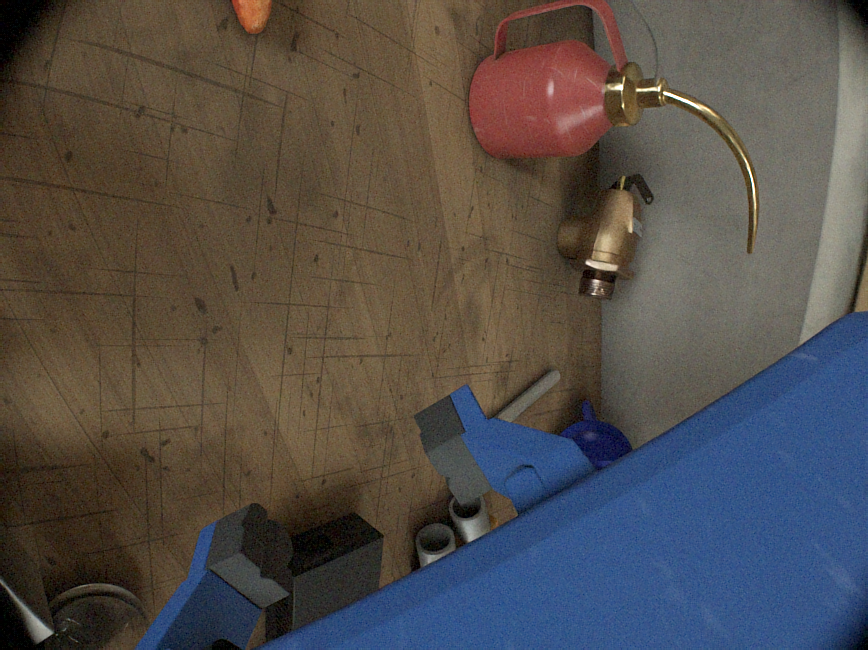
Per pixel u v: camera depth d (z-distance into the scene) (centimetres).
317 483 29.9
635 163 46.7
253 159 22.3
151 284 20.1
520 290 42.8
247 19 19.3
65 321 17.7
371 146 27.3
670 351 54.0
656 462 5.6
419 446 36.9
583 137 29.7
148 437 21.3
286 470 27.9
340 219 26.8
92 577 20.2
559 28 38.5
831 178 35.3
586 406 56.7
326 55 23.7
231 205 22.0
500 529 5.9
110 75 16.8
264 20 19.7
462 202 34.3
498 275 39.7
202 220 21.2
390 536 36.7
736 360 48.7
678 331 52.1
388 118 27.7
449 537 38.6
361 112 26.2
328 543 29.1
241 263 23.1
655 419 60.0
